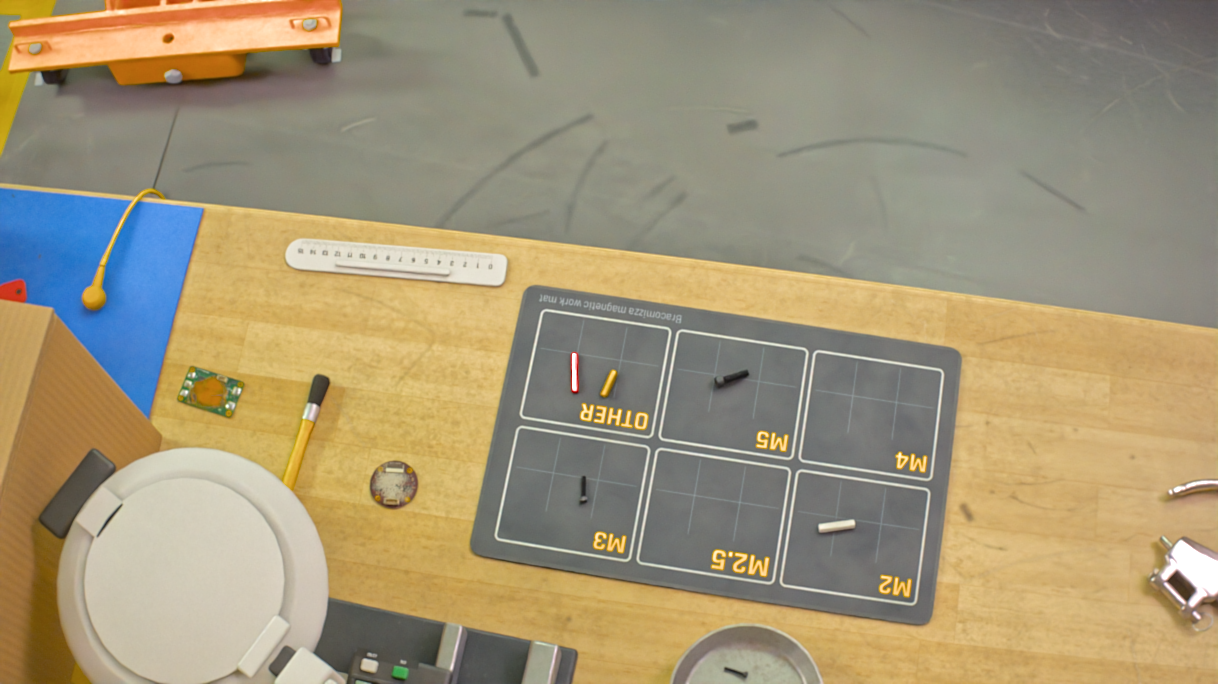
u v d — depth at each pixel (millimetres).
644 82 2136
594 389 1161
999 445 1136
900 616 1090
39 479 953
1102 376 1151
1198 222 2029
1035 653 1078
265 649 903
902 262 2023
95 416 1030
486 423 1158
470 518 1133
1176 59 2123
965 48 2138
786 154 2087
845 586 1100
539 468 1141
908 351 1162
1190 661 1069
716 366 1164
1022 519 1115
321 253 1211
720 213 2059
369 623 1089
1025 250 2023
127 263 1217
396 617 1090
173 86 2171
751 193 2068
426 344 1183
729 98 2121
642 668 1088
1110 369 1153
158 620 907
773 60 2141
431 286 1200
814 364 1161
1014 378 1154
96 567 915
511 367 1170
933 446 1134
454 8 2194
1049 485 1123
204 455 951
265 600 915
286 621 916
